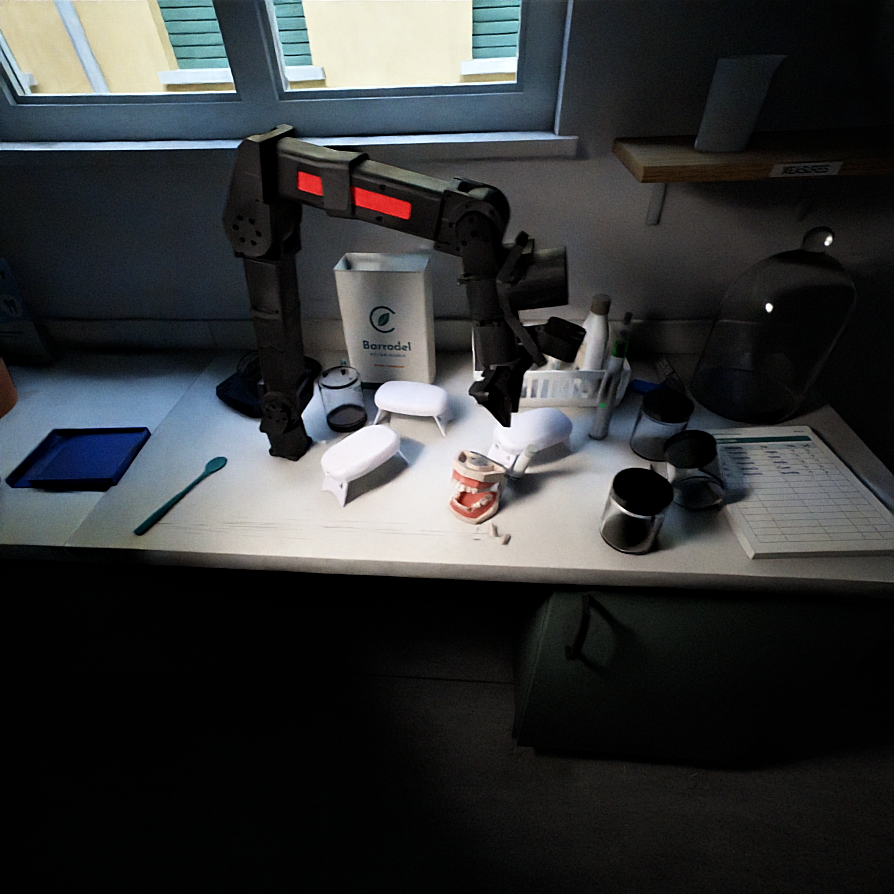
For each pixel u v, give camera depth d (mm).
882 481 713
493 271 505
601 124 755
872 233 832
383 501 721
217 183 857
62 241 952
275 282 582
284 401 706
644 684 883
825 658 768
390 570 657
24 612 876
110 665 1017
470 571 644
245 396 889
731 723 973
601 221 850
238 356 1053
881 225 823
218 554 664
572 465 763
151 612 876
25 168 868
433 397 800
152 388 972
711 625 728
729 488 695
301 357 696
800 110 727
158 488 759
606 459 770
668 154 662
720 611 700
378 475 762
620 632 763
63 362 1062
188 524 702
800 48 683
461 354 1023
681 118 743
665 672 844
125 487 763
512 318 548
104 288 1013
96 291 1019
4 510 736
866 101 716
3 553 705
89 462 798
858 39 673
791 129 743
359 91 806
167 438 851
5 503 747
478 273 510
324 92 811
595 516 684
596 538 656
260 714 1341
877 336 954
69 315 1064
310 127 835
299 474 771
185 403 929
